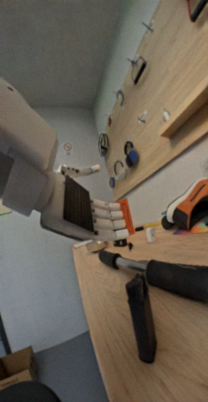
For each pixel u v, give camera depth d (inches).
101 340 3.58
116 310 5.17
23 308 30.28
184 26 10.64
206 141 14.76
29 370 16.27
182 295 4.21
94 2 20.99
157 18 14.23
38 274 36.04
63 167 7.10
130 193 41.44
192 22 9.22
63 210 4.96
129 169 37.93
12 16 16.13
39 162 2.89
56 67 38.28
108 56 38.25
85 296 7.30
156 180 28.46
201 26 8.39
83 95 56.45
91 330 4.22
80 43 32.71
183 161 20.07
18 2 13.86
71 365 22.82
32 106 49.95
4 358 17.53
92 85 52.40
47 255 39.22
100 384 16.96
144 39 19.40
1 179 3.27
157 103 22.02
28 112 3.21
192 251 7.42
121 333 3.68
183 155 19.82
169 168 23.86
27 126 2.86
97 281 9.22
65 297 37.61
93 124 64.07
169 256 8.66
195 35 9.85
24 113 2.98
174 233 13.65
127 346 3.03
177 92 16.77
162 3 11.70
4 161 2.87
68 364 23.15
